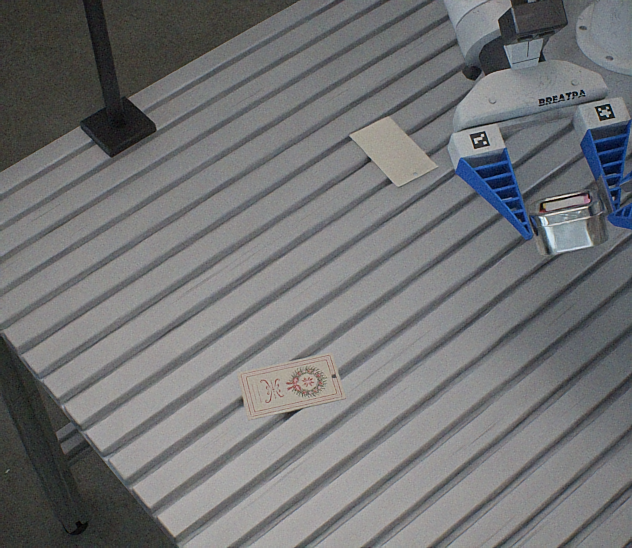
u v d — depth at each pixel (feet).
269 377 3.454
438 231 3.783
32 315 3.619
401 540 3.123
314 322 3.575
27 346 3.571
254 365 3.484
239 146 4.084
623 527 3.123
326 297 3.651
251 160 3.998
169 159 4.066
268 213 3.849
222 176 3.956
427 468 3.256
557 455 3.268
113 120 4.028
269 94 4.215
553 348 3.538
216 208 3.869
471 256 3.716
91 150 4.050
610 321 3.545
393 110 4.159
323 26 4.419
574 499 3.181
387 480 3.272
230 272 3.702
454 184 3.906
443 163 3.966
